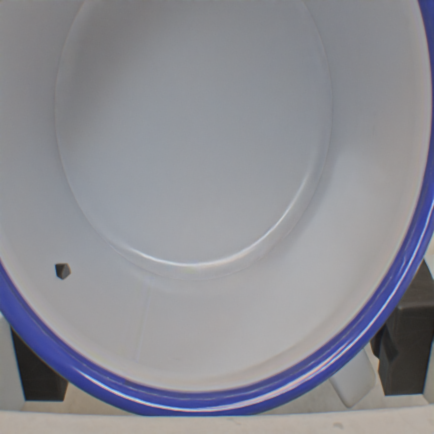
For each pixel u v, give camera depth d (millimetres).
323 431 71
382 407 198
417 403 197
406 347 110
